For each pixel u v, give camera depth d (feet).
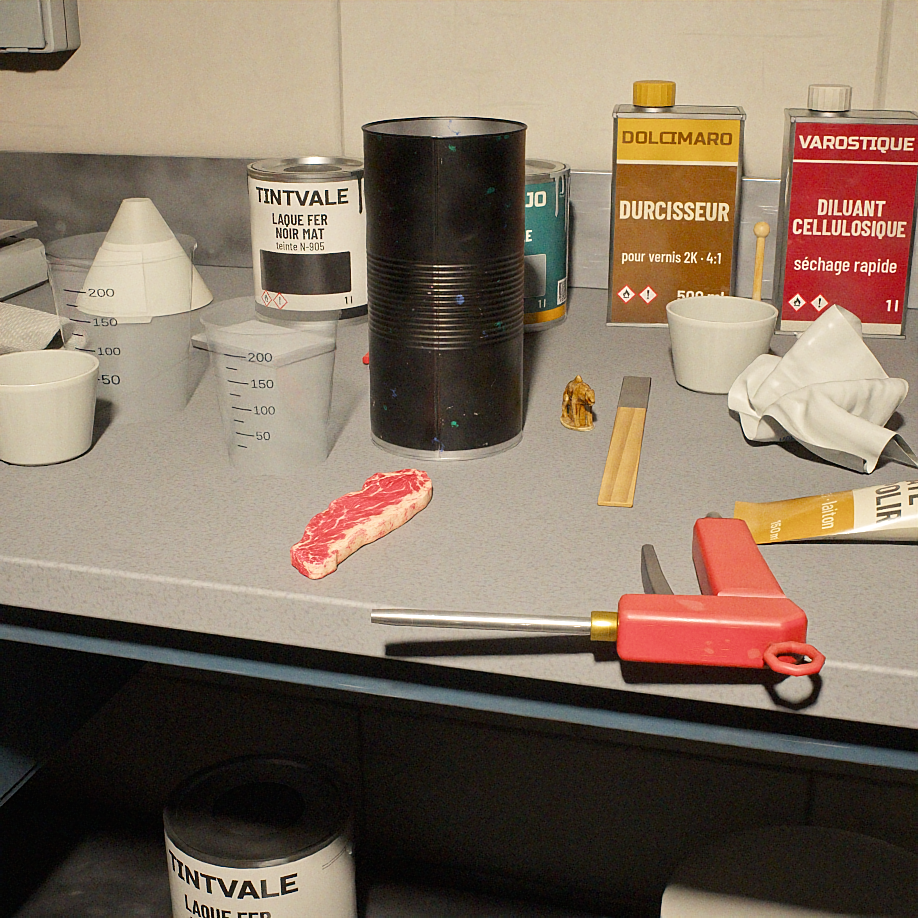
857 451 2.724
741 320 3.348
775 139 3.998
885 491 2.417
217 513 2.567
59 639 2.539
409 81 4.243
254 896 4.079
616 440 2.908
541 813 5.022
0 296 4.097
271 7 4.284
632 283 3.773
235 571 2.327
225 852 4.105
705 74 3.991
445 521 2.526
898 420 3.054
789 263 3.663
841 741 2.166
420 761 5.093
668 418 3.073
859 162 3.547
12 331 3.520
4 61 4.603
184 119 4.493
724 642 1.980
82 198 4.629
